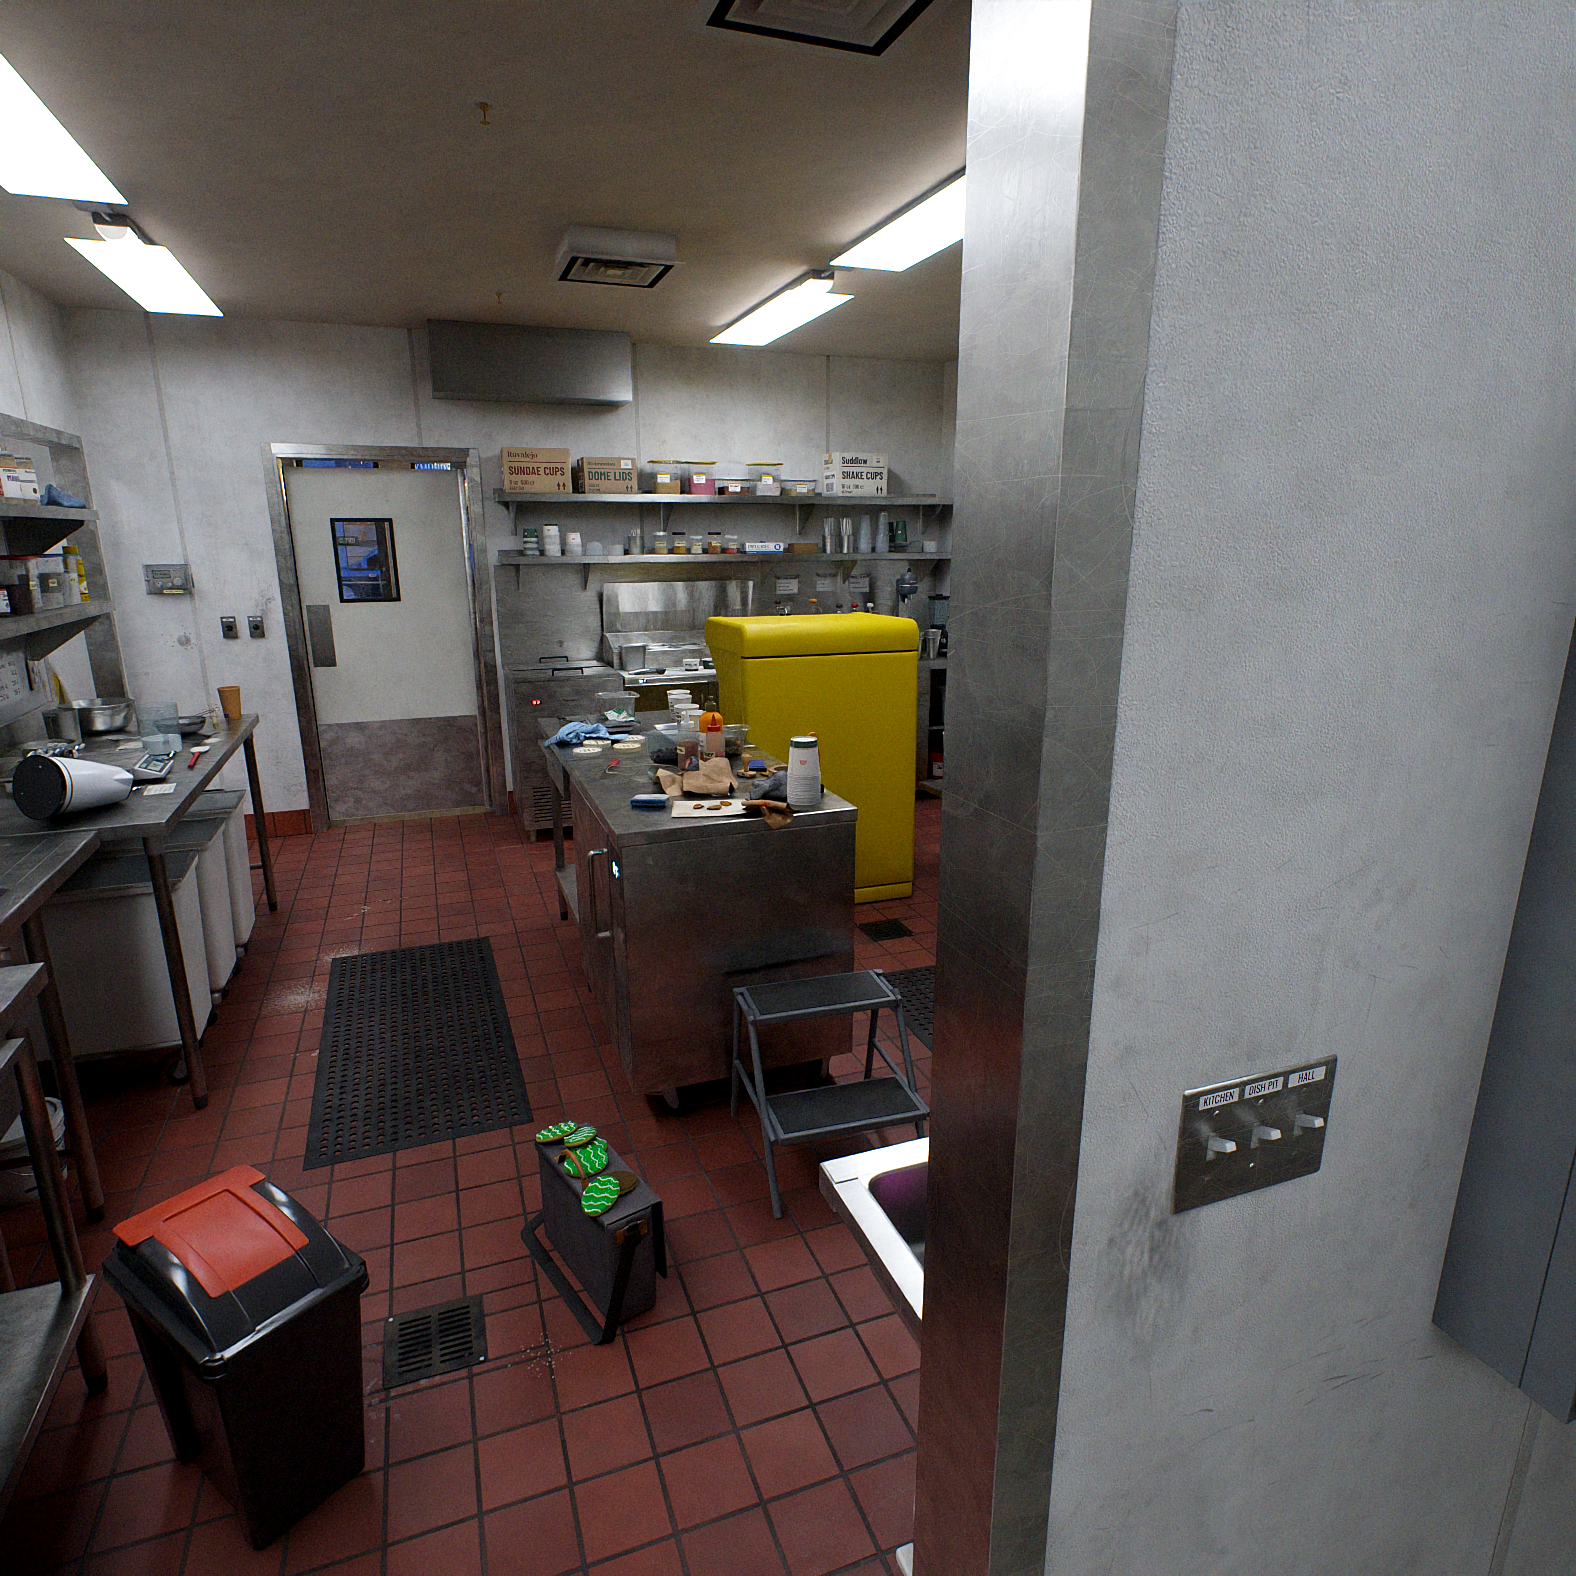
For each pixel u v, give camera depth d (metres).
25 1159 2.390
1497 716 0.786
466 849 5.412
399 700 5.803
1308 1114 0.821
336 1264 1.694
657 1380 2.011
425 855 5.313
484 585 5.709
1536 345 0.703
